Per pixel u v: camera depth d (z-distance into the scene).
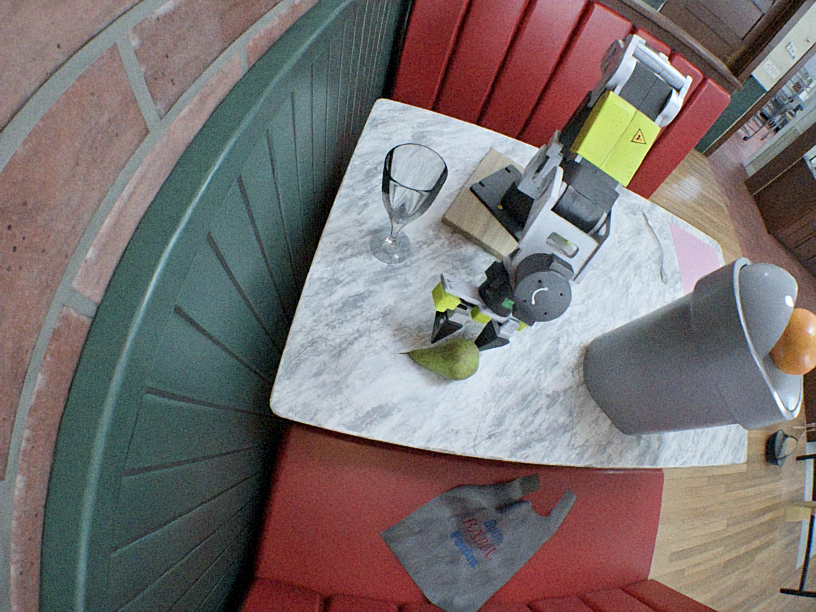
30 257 0.096
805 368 0.189
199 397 0.298
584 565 0.641
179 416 0.258
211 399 0.331
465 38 0.842
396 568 0.593
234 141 0.208
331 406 0.436
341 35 0.417
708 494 1.227
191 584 0.293
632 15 0.667
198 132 0.211
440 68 0.940
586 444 0.476
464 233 0.567
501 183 0.606
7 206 0.077
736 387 0.261
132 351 0.149
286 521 0.595
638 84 0.252
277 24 0.253
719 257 0.751
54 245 0.111
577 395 0.505
